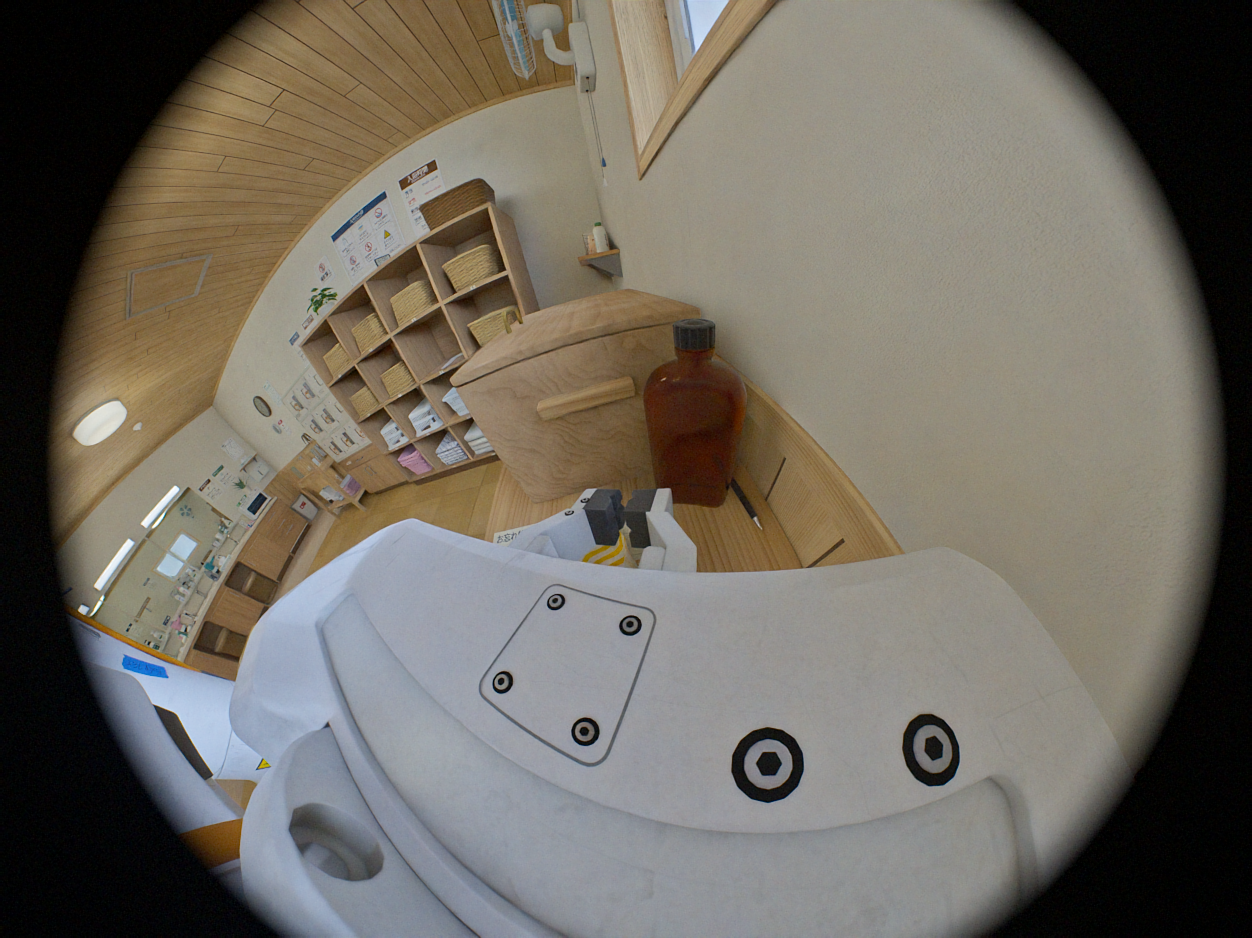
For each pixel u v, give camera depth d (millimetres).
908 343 67
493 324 1028
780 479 236
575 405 216
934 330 51
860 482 125
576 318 230
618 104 191
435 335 1218
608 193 608
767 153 77
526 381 202
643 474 333
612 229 780
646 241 430
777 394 207
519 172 678
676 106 99
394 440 1394
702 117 93
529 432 242
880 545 103
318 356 692
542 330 219
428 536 58
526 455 263
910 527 84
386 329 794
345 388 954
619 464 309
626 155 300
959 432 51
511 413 221
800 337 150
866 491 120
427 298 822
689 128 117
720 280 231
